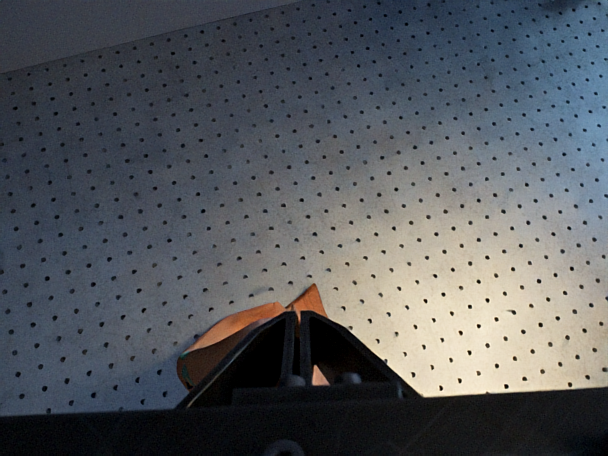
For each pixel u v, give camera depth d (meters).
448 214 0.644
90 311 0.575
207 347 0.384
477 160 0.674
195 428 0.059
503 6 0.770
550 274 0.624
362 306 0.596
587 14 0.776
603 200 0.665
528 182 0.667
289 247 0.616
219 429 0.058
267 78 0.699
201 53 0.707
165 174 0.640
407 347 0.583
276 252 0.613
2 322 0.565
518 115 0.703
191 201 0.629
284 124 0.675
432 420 0.058
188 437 0.058
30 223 0.607
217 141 0.660
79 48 0.684
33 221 0.608
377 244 0.624
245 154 0.656
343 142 0.671
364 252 0.620
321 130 0.675
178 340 0.570
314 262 0.611
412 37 0.745
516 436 0.056
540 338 0.596
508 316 0.603
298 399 0.066
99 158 0.642
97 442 0.058
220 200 0.632
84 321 0.571
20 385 0.543
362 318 0.591
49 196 0.620
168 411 0.061
